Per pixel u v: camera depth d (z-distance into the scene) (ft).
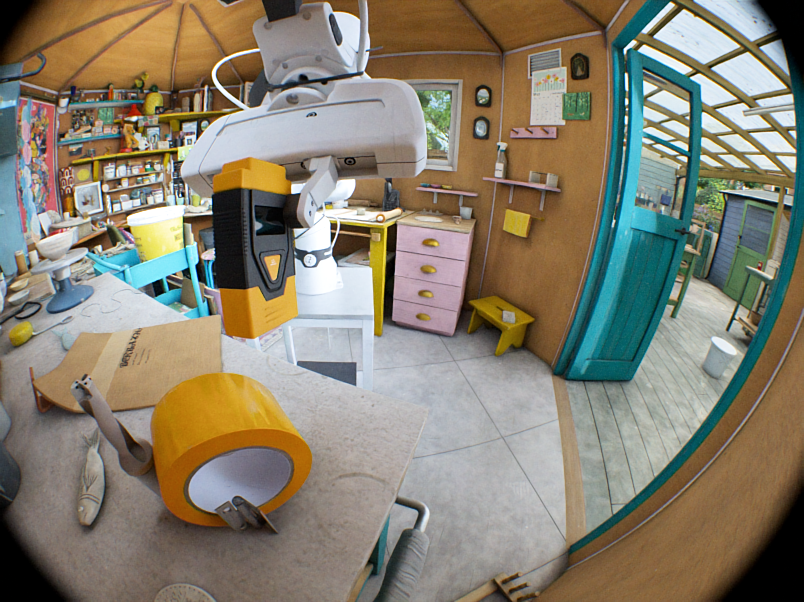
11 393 0.428
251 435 0.448
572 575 1.278
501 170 5.424
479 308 5.806
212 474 0.540
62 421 0.514
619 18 2.013
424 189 6.238
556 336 4.981
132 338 1.103
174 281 4.231
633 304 3.915
